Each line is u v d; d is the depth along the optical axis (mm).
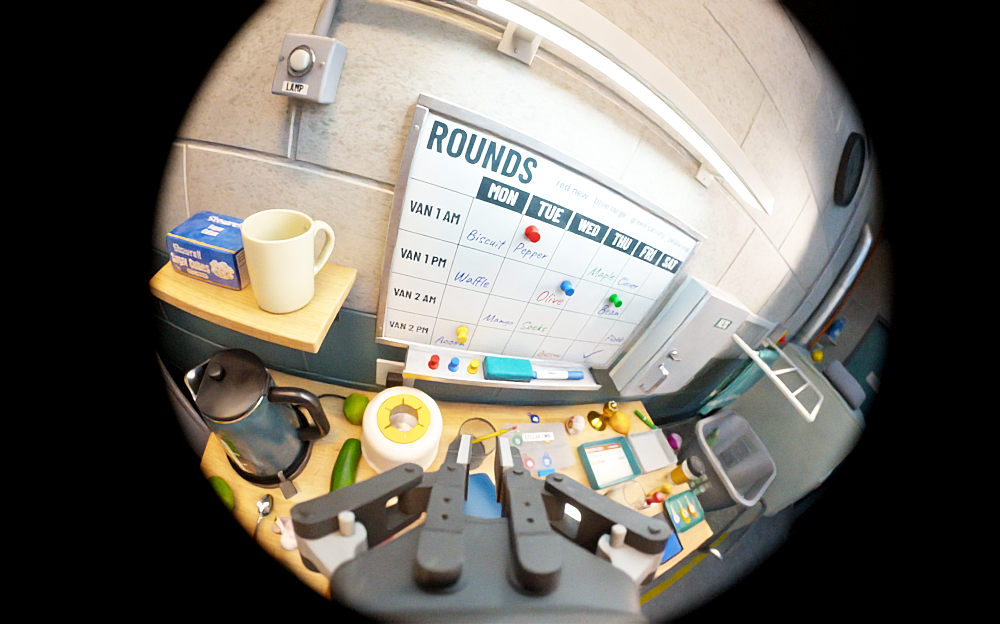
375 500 63
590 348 545
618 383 618
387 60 211
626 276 445
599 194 345
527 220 345
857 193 557
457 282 376
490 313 424
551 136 301
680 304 510
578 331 501
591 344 537
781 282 676
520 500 72
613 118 300
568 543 56
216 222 192
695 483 640
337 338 401
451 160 280
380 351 440
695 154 351
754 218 464
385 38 196
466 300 398
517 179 310
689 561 867
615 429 668
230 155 199
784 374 883
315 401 276
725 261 519
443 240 334
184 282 154
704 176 373
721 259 511
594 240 387
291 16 140
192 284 162
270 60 161
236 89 159
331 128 234
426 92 242
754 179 267
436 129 256
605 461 560
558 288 425
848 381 597
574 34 157
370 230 315
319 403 285
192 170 179
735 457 793
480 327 437
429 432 364
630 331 545
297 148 232
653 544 52
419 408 403
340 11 161
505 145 283
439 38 211
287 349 389
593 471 503
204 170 189
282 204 260
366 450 341
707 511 583
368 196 290
